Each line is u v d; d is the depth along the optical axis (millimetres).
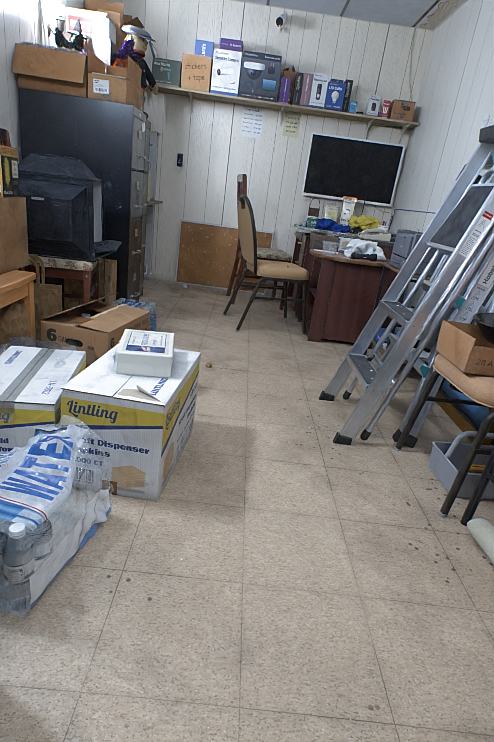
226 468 1670
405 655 1060
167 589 1142
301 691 951
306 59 4023
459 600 1234
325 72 4055
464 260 1706
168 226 4530
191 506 1447
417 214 3759
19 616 1026
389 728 908
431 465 1838
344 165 4246
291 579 1223
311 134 4157
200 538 1321
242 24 3943
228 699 917
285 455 1808
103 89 2799
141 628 1035
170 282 4660
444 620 1166
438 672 1032
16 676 908
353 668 1013
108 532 1297
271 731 874
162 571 1192
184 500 1470
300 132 4223
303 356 2992
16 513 1009
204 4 3895
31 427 1381
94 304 2481
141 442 1373
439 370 1715
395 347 1812
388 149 4194
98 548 1237
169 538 1305
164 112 4180
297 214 4474
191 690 924
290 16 3917
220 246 4562
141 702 892
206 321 3475
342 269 3155
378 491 1660
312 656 1026
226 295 4403
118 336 2165
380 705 947
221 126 4214
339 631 1095
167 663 969
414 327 1789
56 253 2437
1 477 1115
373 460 1861
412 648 1079
